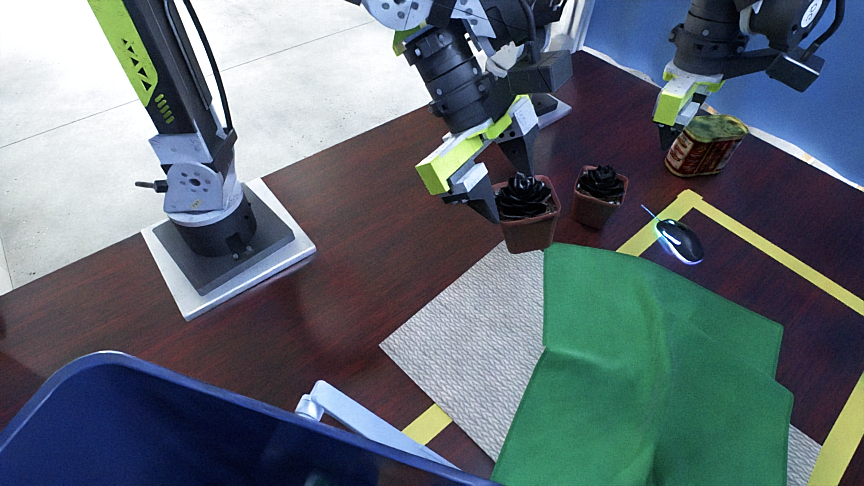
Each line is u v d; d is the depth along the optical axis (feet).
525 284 1.903
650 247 2.070
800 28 1.293
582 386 1.608
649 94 2.940
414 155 2.467
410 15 1.190
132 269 1.923
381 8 1.170
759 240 2.112
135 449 0.931
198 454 1.088
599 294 1.872
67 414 0.771
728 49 1.484
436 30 1.282
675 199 2.285
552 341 1.726
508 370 1.649
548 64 1.153
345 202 2.218
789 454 1.469
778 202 2.290
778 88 2.513
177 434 0.999
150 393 0.856
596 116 2.756
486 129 1.372
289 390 1.593
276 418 0.725
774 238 2.124
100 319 1.760
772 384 1.571
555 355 1.622
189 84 1.422
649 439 1.418
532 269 1.956
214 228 1.743
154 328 1.740
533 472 1.420
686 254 2.007
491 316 1.798
